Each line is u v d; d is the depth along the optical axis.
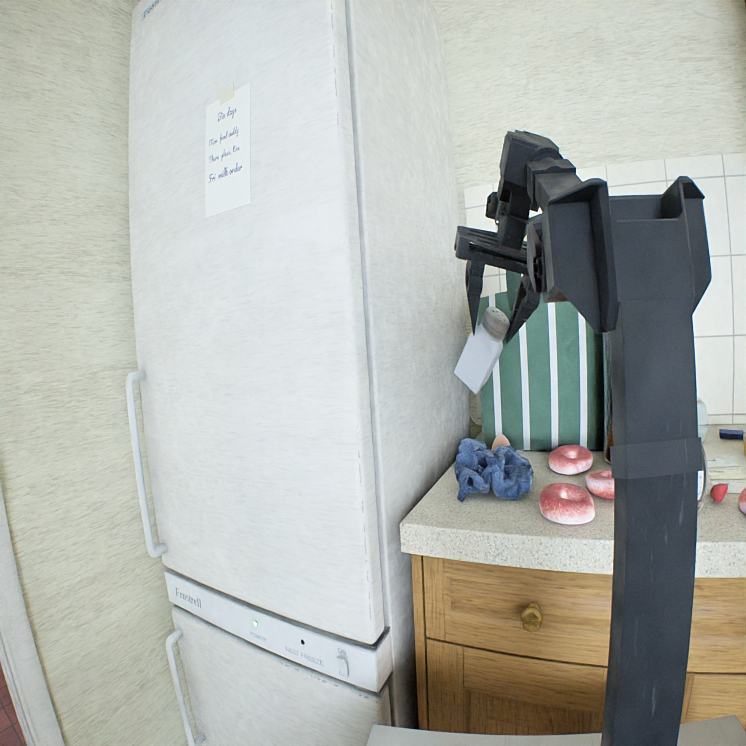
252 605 0.784
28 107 0.657
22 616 0.634
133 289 0.856
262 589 0.740
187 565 0.856
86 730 0.733
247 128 0.648
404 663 0.733
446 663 0.675
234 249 0.686
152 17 0.763
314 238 0.605
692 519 0.172
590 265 0.204
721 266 0.818
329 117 0.572
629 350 0.181
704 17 0.754
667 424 0.176
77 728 0.714
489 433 0.937
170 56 0.737
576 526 0.549
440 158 0.974
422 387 0.824
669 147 0.853
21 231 0.669
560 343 0.845
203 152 0.706
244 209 0.667
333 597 0.658
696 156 0.816
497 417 0.922
